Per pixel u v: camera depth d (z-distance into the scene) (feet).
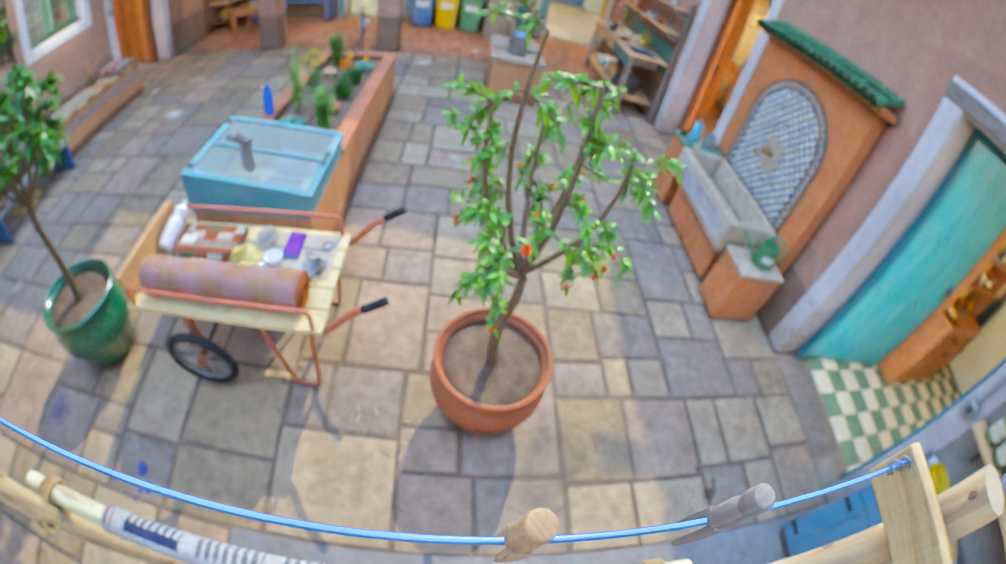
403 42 17.800
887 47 5.115
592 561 5.292
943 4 3.421
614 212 11.075
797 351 8.775
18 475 3.429
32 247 6.409
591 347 7.946
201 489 4.775
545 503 5.826
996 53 2.630
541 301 8.499
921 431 4.471
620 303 8.858
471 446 6.251
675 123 15.260
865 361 8.990
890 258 6.199
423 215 9.573
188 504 4.557
